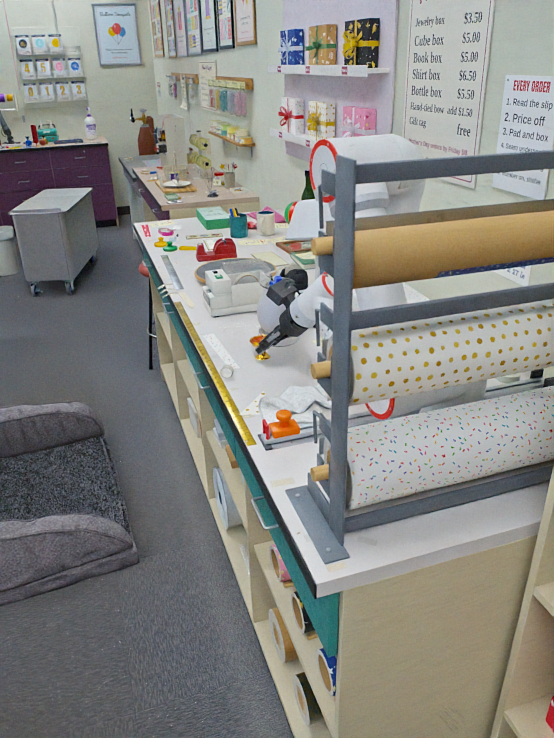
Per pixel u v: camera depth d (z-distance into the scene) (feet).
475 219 3.016
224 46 12.582
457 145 5.645
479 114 5.270
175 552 7.500
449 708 4.066
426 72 5.920
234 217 9.002
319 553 3.295
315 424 3.548
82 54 21.336
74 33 20.988
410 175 2.578
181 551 7.513
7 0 20.008
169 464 9.142
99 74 21.805
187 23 15.640
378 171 2.524
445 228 2.916
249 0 10.632
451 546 3.340
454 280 6.100
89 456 8.905
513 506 3.619
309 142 8.292
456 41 5.397
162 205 11.550
